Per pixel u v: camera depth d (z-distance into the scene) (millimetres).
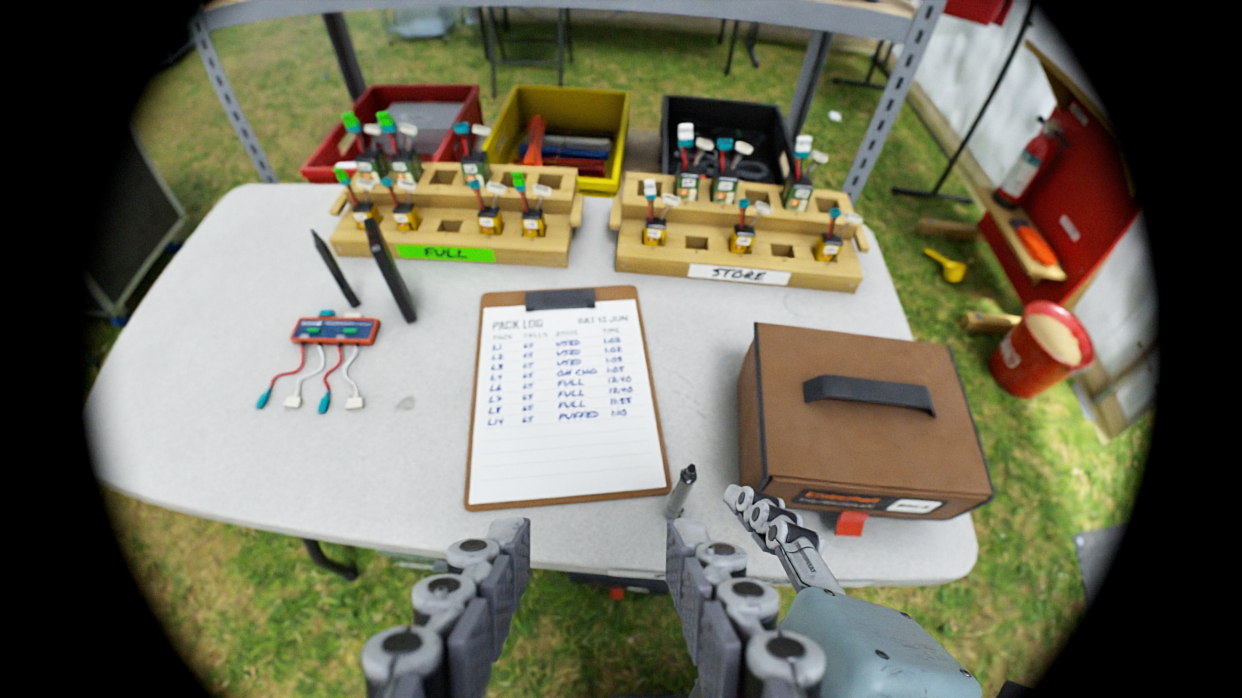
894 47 2972
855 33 640
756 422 480
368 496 502
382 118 668
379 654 80
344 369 589
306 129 2327
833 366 493
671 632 1064
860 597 1114
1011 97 1908
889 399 447
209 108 2525
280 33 3252
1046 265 1467
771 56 3046
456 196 724
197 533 1122
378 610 1058
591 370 607
